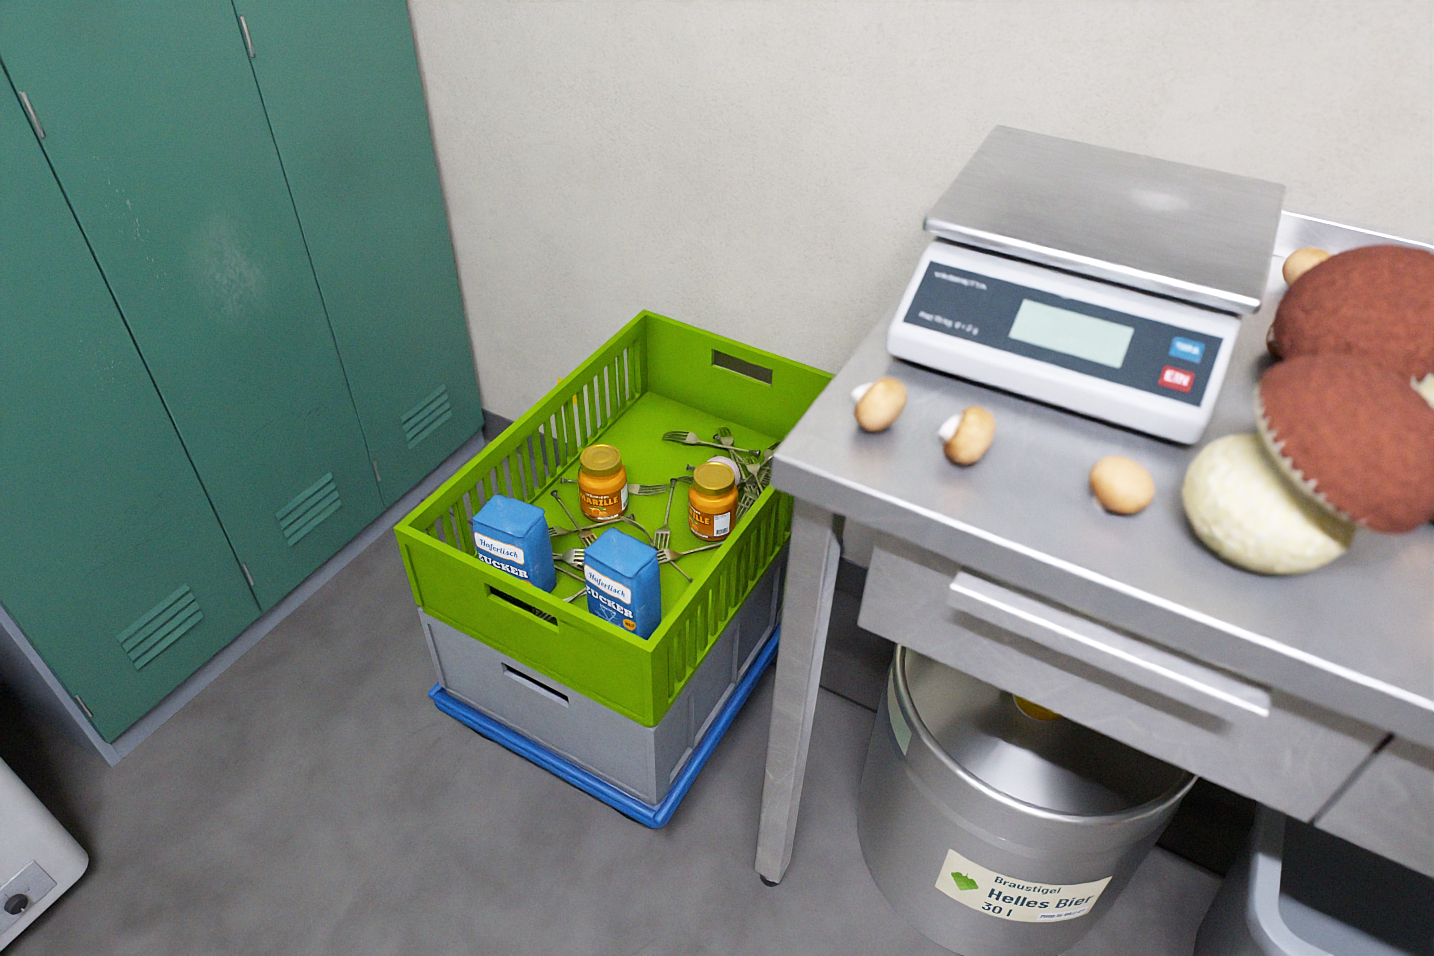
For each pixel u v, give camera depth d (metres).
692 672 1.246
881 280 1.382
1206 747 0.815
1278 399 0.653
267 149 1.351
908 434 0.840
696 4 1.273
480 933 1.354
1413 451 0.615
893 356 0.924
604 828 1.469
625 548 1.209
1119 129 1.107
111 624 1.404
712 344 1.540
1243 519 0.689
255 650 1.695
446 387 1.883
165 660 1.514
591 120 1.469
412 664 1.680
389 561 1.852
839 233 1.370
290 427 1.568
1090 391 0.828
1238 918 1.153
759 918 1.377
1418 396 0.641
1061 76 1.104
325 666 1.673
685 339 1.563
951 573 0.842
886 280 1.377
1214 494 0.704
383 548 1.876
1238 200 0.939
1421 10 0.917
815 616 0.973
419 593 1.293
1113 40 1.057
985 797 1.094
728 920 1.374
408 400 1.799
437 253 1.727
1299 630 0.692
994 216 0.906
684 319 1.617
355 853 1.433
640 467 1.537
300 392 1.561
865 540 1.717
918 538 0.791
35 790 1.497
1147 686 0.761
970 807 1.126
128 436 1.320
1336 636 0.689
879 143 1.260
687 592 1.148
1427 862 0.771
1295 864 1.254
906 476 0.801
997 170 0.976
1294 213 1.046
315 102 1.393
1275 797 0.810
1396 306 0.737
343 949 1.335
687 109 1.373
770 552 1.389
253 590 1.627
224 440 1.463
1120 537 0.755
